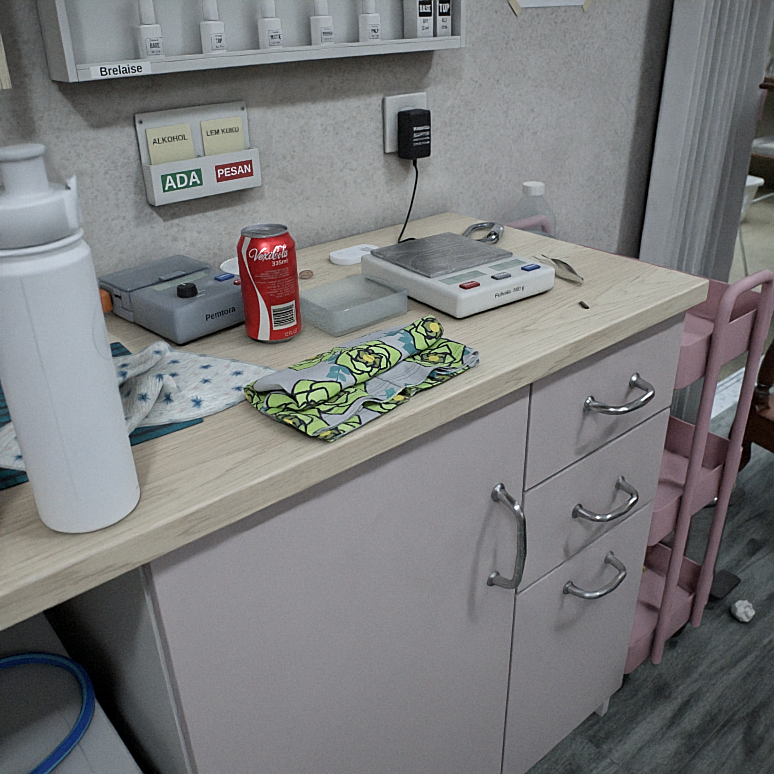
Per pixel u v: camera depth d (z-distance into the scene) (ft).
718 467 4.326
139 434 2.179
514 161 4.563
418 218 4.216
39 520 1.830
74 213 1.532
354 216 3.922
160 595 1.970
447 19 3.666
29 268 1.486
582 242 5.293
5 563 1.689
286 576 2.253
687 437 4.808
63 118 2.852
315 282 3.310
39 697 2.680
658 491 4.530
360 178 3.864
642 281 3.231
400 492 2.465
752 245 12.886
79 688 2.716
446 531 2.707
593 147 5.014
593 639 3.895
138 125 3.031
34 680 2.750
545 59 4.438
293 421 2.154
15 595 1.626
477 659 3.173
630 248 5.720
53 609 3.548
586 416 3.069
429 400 2.329
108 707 3.231
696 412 7.006
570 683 3.900
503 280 2.947
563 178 4.919
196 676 2.152
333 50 3.270
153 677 2.287
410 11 3.569
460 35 3.698
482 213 4.536
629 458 3.450
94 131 2.943
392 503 2.457
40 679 2.755
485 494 2.787
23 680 2.750
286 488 2.042
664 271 3.341
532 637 3.433
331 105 3.604
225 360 2.612
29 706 2.644
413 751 3.095
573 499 3.236
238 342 2.755
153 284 2.978
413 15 3.562
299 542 2.240
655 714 4.556
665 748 4.342
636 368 3.206
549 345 2.668
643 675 4.827
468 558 2.860
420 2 3.529
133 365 2.568
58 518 1.752
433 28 3.656
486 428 2.651
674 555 4.236
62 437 1.652
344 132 3.705
